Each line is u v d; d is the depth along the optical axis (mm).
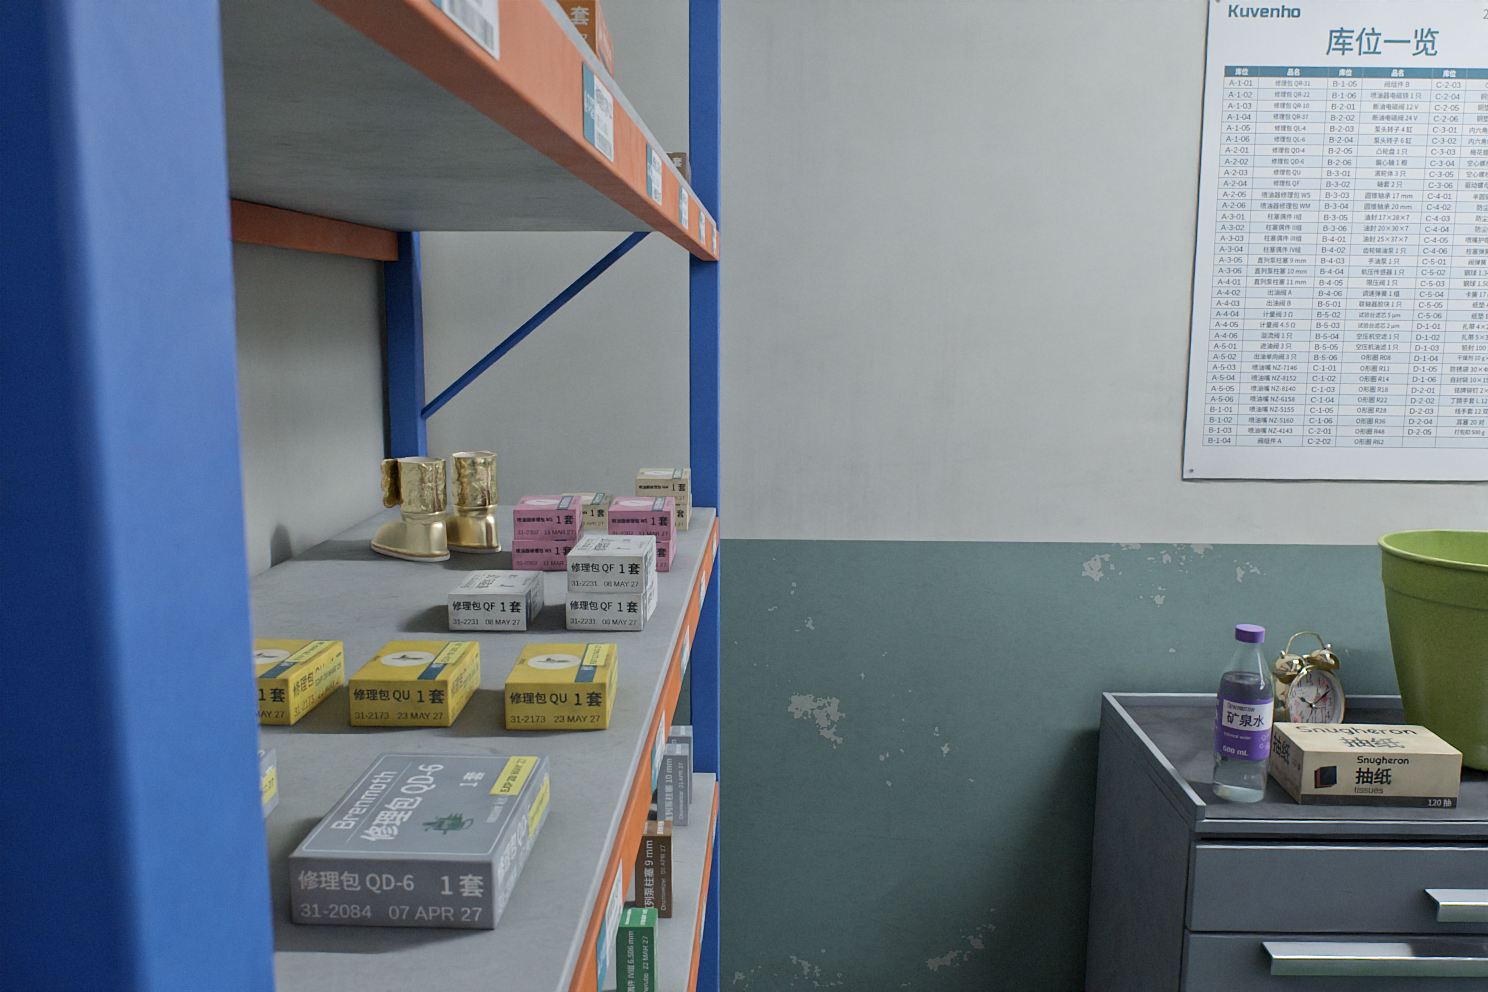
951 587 1819
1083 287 1745
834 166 1729
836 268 1751
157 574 152
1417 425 1757
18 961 148
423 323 1782
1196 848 1406
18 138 133
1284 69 1687
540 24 391
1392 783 1427
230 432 172
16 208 134
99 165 138
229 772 172
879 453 1791
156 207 151
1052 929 1898
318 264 1384
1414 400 1752
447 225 1458
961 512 1801
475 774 600
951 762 1861
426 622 1015
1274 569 1799
